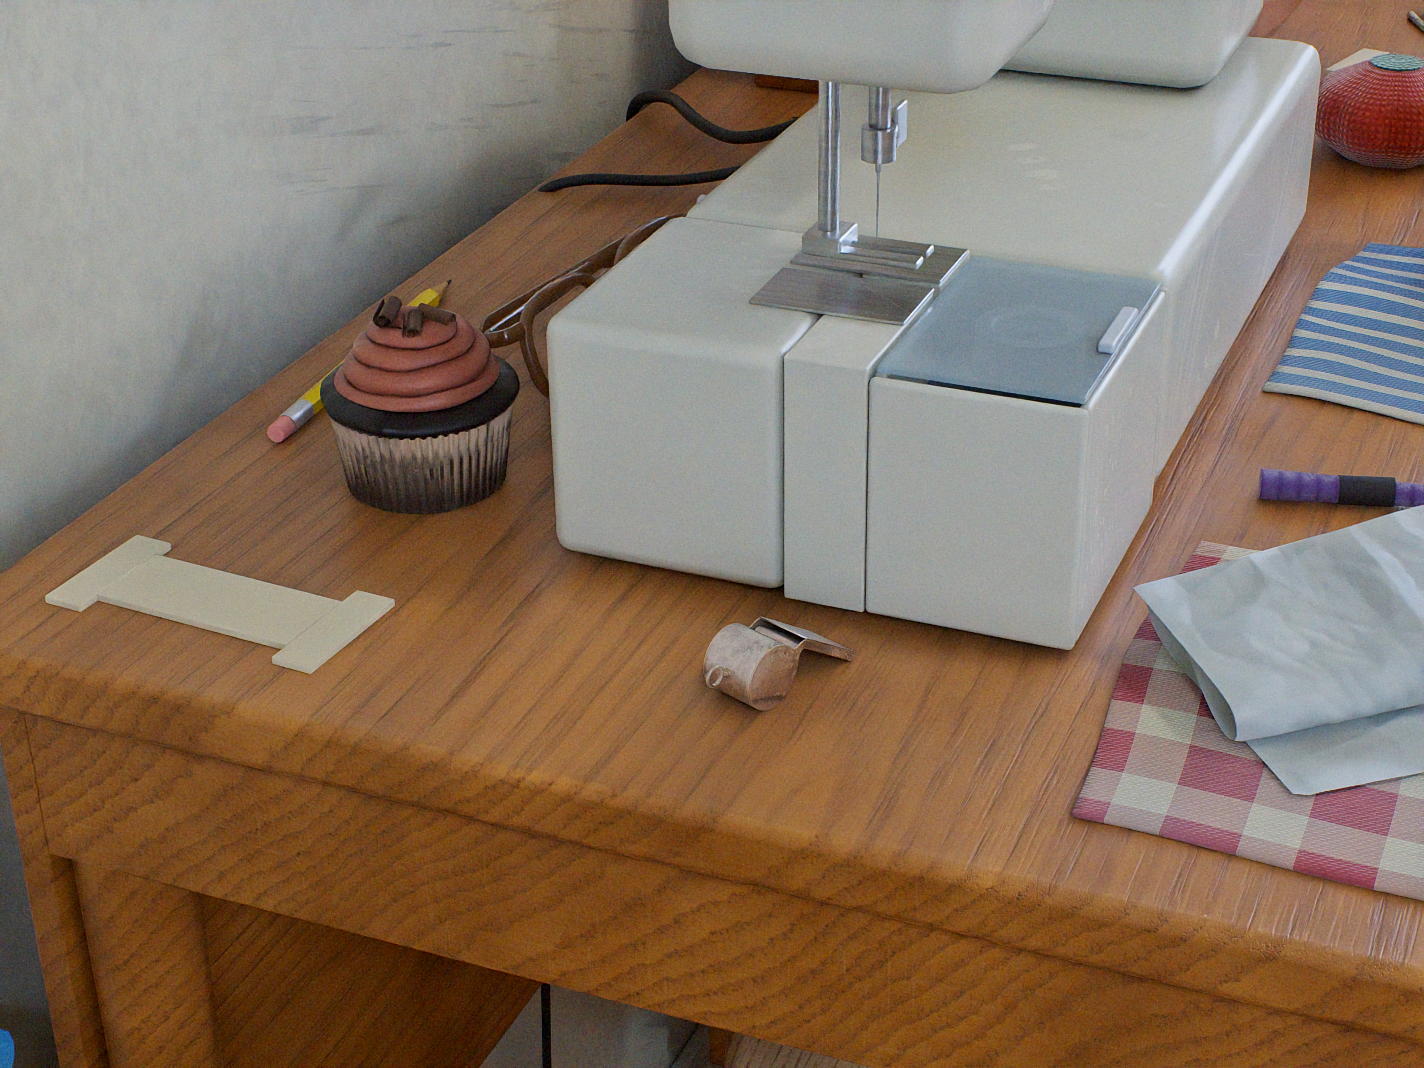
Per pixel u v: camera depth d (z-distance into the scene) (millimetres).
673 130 1139
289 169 942
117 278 849
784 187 820
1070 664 704
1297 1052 622
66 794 764
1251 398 865
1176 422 796
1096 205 800
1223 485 804
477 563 763
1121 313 711
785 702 687
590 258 925
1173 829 627
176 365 892
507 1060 1299
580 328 719
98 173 828
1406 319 921
